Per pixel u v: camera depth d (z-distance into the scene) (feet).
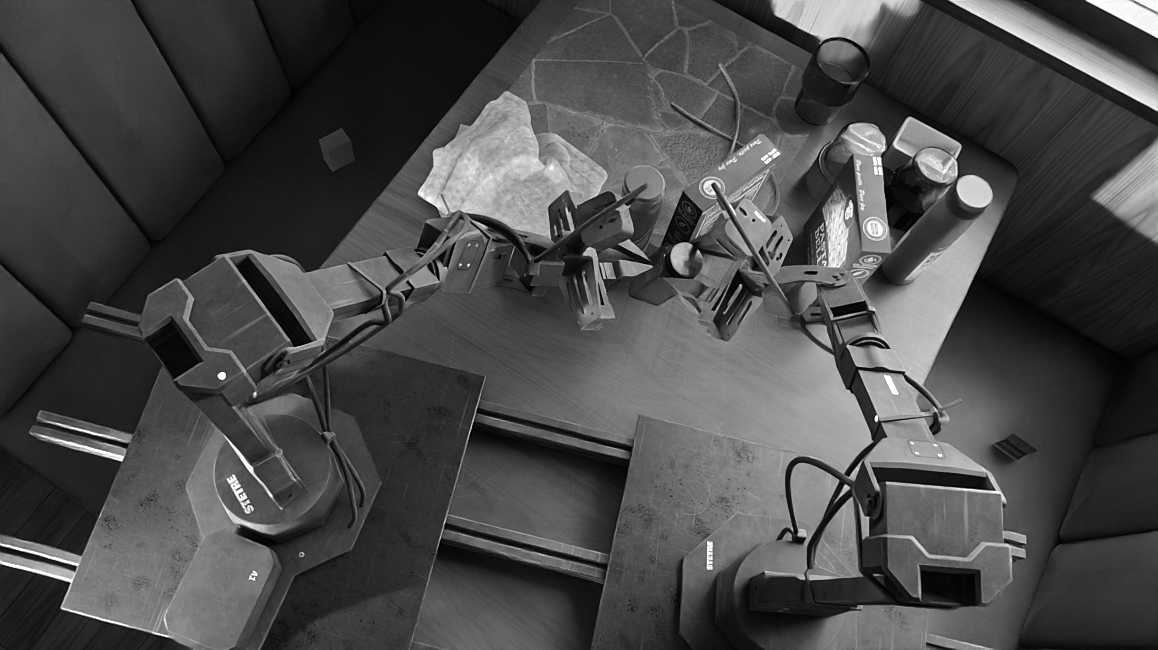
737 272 3.277
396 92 5.583
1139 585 4.055
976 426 5.088
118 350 4.841
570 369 3.995
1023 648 4.704
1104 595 4.221
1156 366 4.921
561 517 3.751
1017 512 4.933
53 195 4.233
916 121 4.456
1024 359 5.283
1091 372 5.312
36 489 5.982
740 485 3.742
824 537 3.691
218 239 5.129
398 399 3.754
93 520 5.941
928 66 4.585
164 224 5.017
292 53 5.306
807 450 3.949
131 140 4.501
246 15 4.812
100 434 3.615
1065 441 5.122
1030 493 4.981
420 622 3.551
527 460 3.828
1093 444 5.160
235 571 3.279
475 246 2.916
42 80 3.951
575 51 4.633
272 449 3.013
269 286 2.414
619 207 3.009
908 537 2.209
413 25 5.792
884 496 2.256
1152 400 4.785
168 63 4.583
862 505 2.331
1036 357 5.298
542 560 3.581
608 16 4.735
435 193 4.196
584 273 3.380
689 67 4.657
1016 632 4.721
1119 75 4.036
